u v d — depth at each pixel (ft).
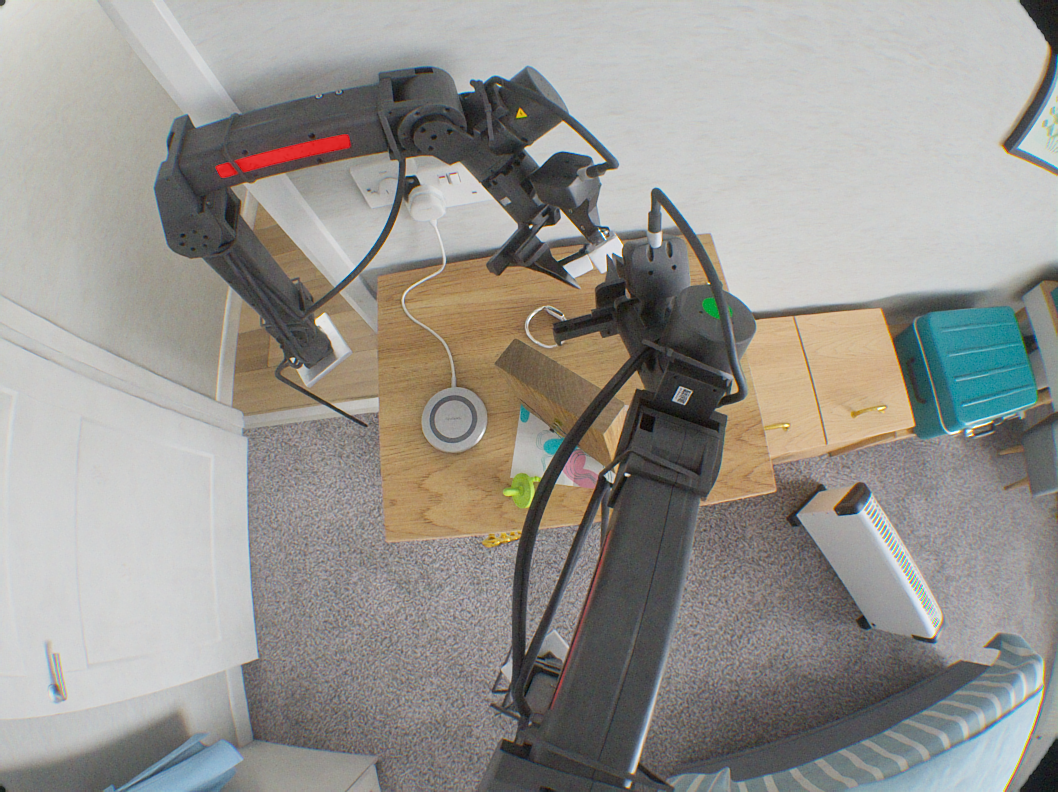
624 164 1.997
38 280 2.907
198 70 1.129
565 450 1.184
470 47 1.344
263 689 5.004
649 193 2.212
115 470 3.526
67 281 3.303
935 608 3.251
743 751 4.102
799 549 4.873
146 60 1.008
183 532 4.361
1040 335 3.093
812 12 1.117
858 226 2.490
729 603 4.819
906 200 2.171
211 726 4.184
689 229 0.921
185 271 5.301
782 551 4.898
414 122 1.169
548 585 5.104
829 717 4.211
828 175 2.033
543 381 1.784
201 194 1.157
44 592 2.337
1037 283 3.184
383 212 2.160
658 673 0.721
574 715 0.671
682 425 1.062
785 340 3.596
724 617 4.781
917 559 4.585
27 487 2.416
